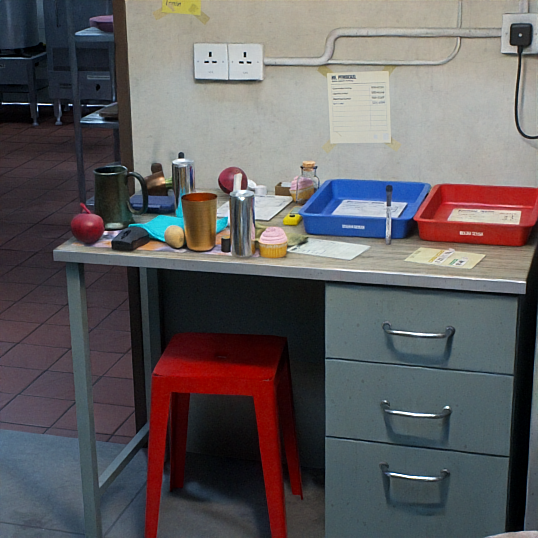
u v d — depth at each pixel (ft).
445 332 8.213
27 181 21.593
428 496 8.748
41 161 22.969
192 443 11.491
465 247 8.684
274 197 10.088
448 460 8.605
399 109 9.827
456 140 9.757
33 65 25.655
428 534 8.846
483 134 9.671
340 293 8.466
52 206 19.940
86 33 17.142
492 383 8.313
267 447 9.412
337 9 9.732
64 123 26.196
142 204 9.848
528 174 9.656
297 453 10.402
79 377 9.480
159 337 10.945
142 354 11.322
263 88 10.144
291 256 8.660
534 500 8.001
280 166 10.316
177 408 10.570
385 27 9.612
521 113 9.523
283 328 10.628
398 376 8.524
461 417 8.468
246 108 10.249
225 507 10.529
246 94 10.210
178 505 10.596
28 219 19.279
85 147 23.865
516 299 8.068
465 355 8.311
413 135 9.858
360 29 9.659
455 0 9.412
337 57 9.857
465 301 8.188
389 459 8.755
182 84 10.368
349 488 8.938
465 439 8.511
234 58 10.020
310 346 10.599
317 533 10.065
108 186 9.349
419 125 9.816
